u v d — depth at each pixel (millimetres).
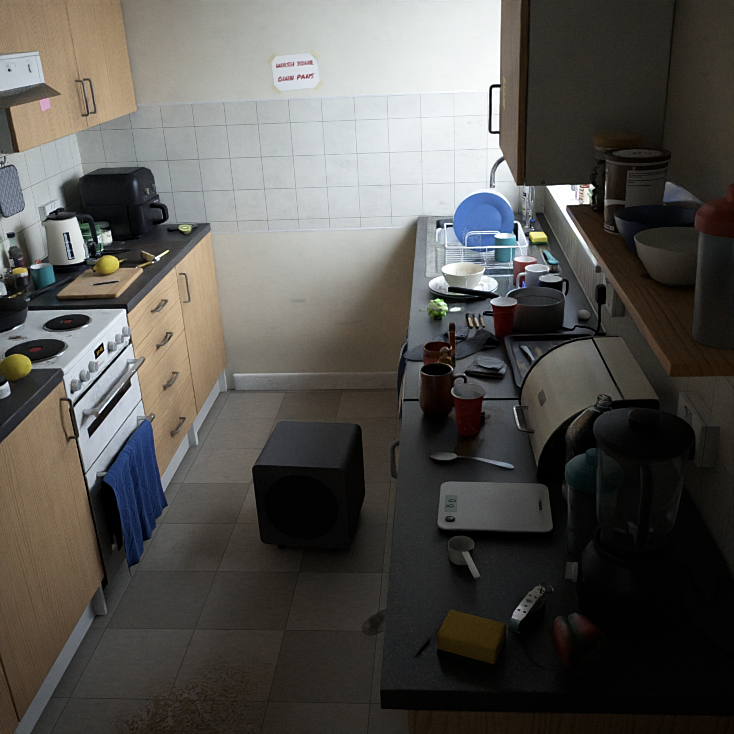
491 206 3234
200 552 3086
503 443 1896
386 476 3523
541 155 1864
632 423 1220
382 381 4319
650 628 1284
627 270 1390
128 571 3000
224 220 4043
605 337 1985
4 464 2114
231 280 4166
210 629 2697
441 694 1225
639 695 1200
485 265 3130
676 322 1161
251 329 4267
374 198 3948
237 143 3888
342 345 4268
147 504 2947
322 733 2289
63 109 3084
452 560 1496
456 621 1300
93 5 3369
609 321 2444
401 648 1307
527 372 2038
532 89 1809
